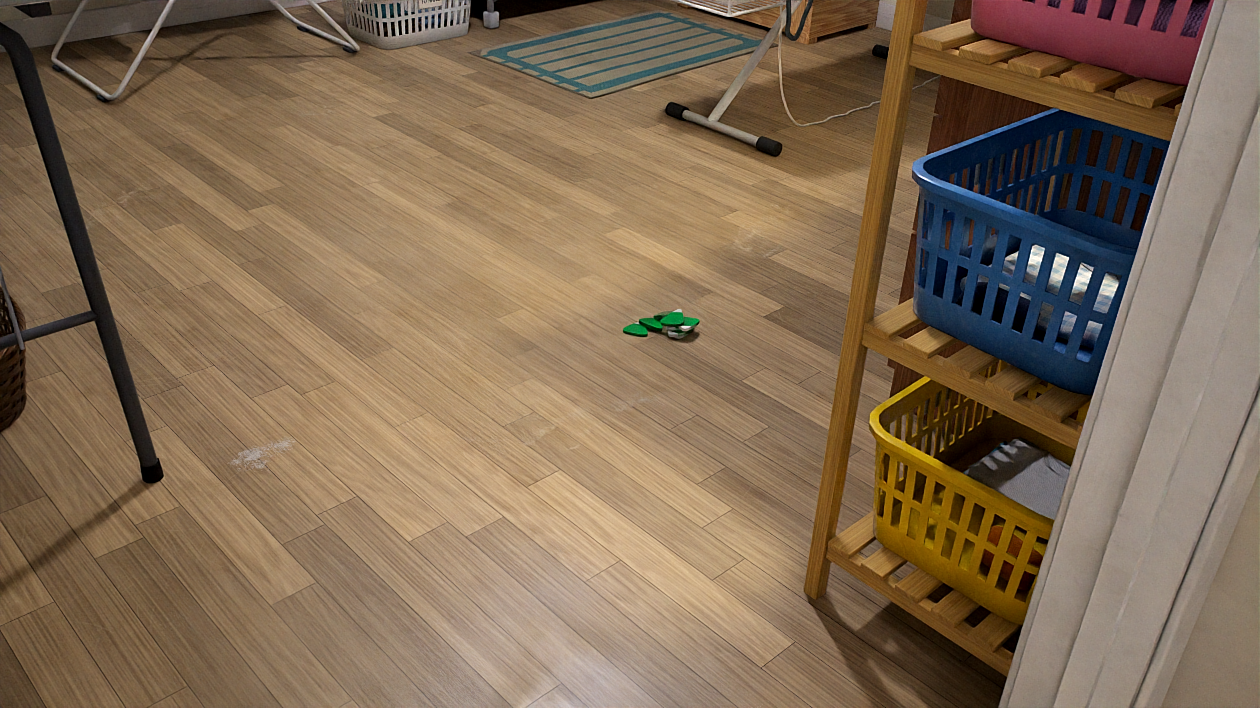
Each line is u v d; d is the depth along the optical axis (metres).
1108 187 1.544
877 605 1.535
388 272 2.324
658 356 2.077
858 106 3.359
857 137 3.128
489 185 2.738
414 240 2.459
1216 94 0.761
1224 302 0.793
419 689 1.379
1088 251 1.088
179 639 1.435
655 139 3.055
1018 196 1.650
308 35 3.776
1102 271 1.096
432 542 1.611
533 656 1.432
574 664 1.423
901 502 1.549
